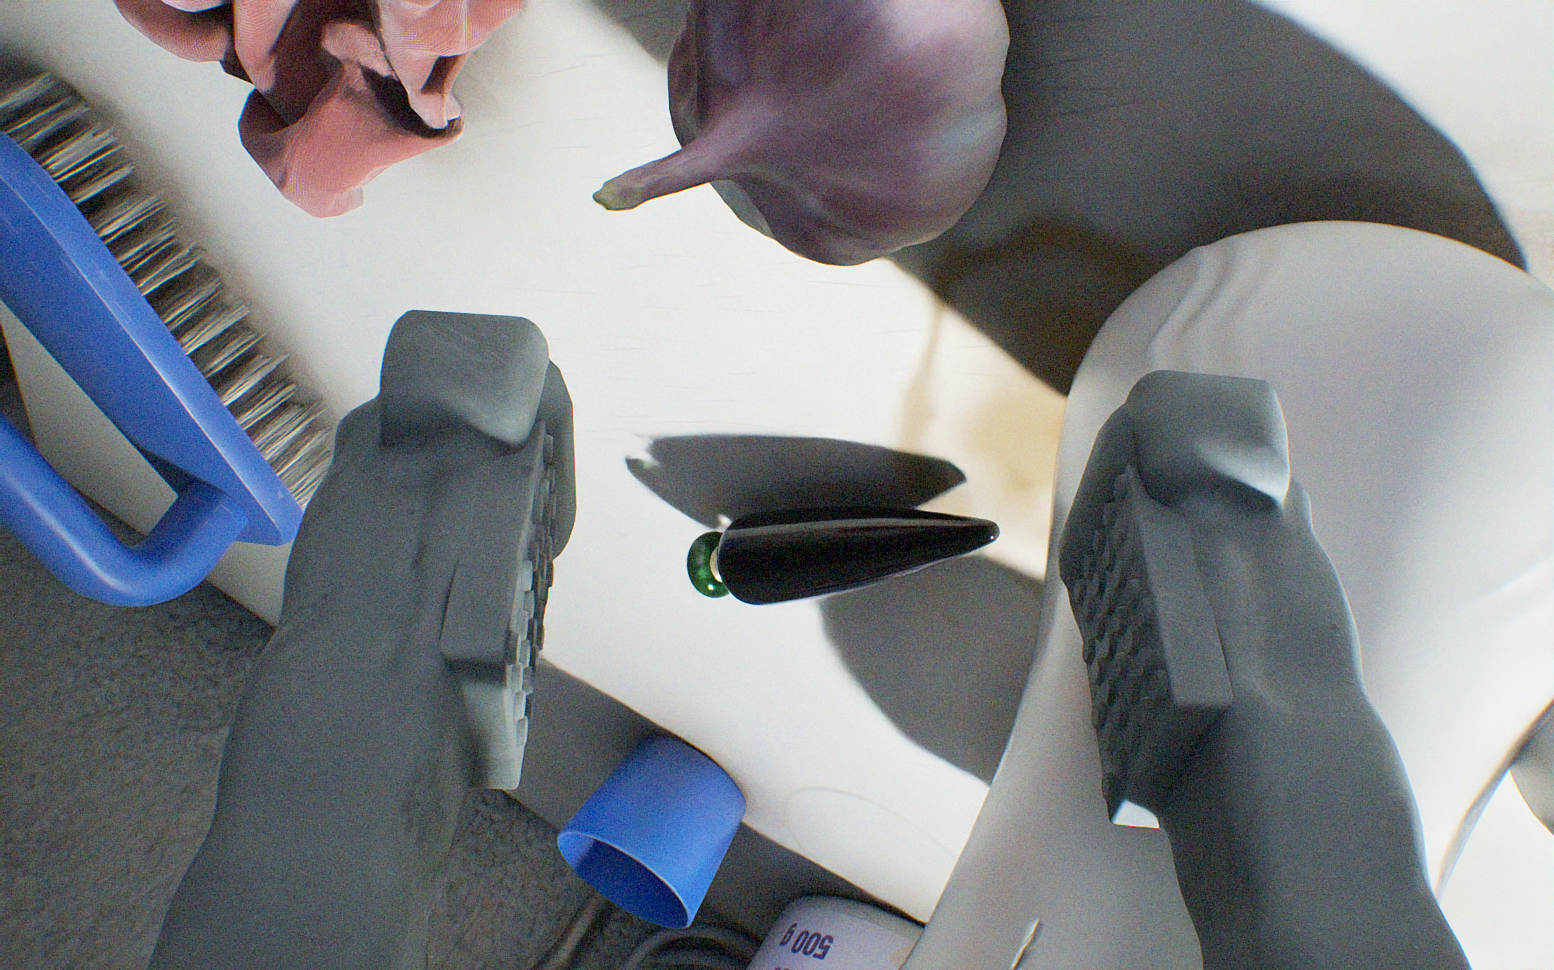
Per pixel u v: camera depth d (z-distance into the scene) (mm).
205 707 575
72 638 570
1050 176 219
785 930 474
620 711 456
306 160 259
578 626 426
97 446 529
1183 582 123
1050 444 262
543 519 131
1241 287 175
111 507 572
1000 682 329
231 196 349
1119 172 212
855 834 432
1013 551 291
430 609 112
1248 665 118
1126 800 124
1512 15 168
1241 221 207
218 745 569
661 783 434
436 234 315
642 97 252
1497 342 162
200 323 384
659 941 545
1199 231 212
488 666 110
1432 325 163
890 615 333
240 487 387
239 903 93
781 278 268
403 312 347
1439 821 145
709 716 424
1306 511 135
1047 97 209
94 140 346
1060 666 161
